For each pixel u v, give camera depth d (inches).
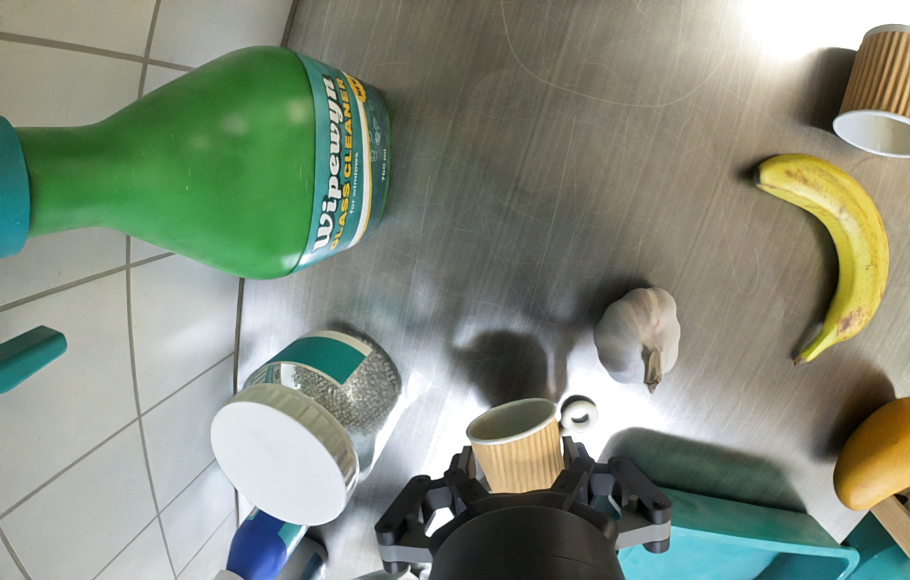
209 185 4.39
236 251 5.40
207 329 10.65
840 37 6.97
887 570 32.34
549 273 10.07
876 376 9.04
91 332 6.52
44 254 5.08
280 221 5.85
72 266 5.74
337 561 15.03
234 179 4.84
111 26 4.82
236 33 7.73
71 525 6.41
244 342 12.41
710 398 10.21
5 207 2.13
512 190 9.67
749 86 7.90
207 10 6.64
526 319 10.51
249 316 12.07
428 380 11.52
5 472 4.73
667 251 9.39
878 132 7.14
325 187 6.71
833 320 8.40
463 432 11.83
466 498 7.05
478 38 8.77
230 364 12.39
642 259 9.56
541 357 10.73
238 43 7.94
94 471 7.08
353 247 10.78
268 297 11.73
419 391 11.68
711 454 10.68
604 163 9.10
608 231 9.53
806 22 7.10
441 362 11.28
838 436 9.77
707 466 10.82
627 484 6.93
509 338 10.73
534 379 10.94
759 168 7.92
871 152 7.36
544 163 9.36
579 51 8.47
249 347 12.43
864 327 8.78
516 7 8.41
